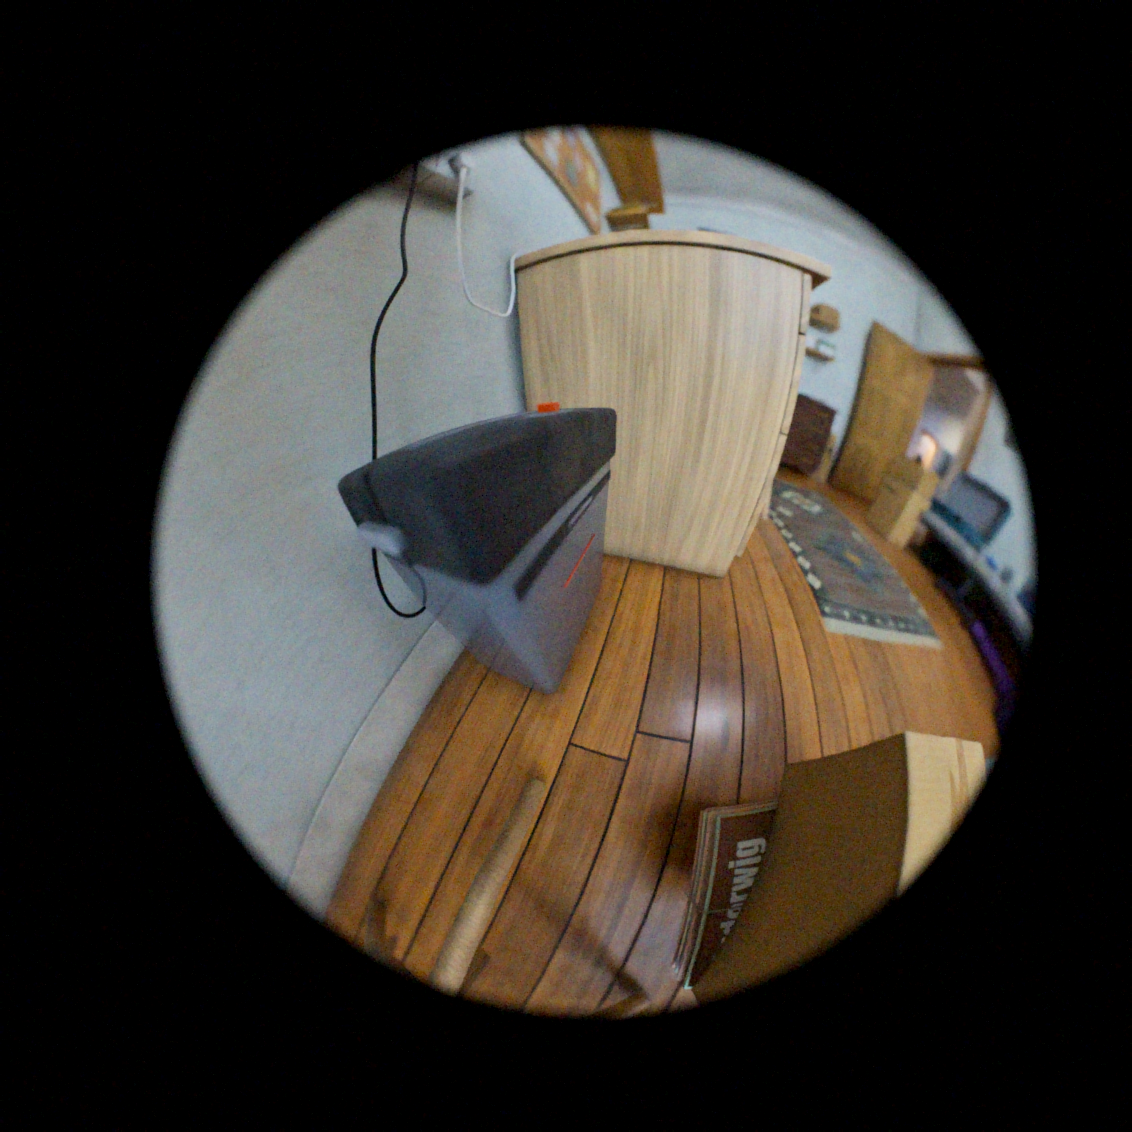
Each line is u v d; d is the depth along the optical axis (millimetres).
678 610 479
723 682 347
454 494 83
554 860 149
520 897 96
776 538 706
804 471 1771
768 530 748
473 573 112
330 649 149
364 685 194
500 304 222
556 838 176
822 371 1030
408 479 78
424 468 72
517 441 112
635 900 98
